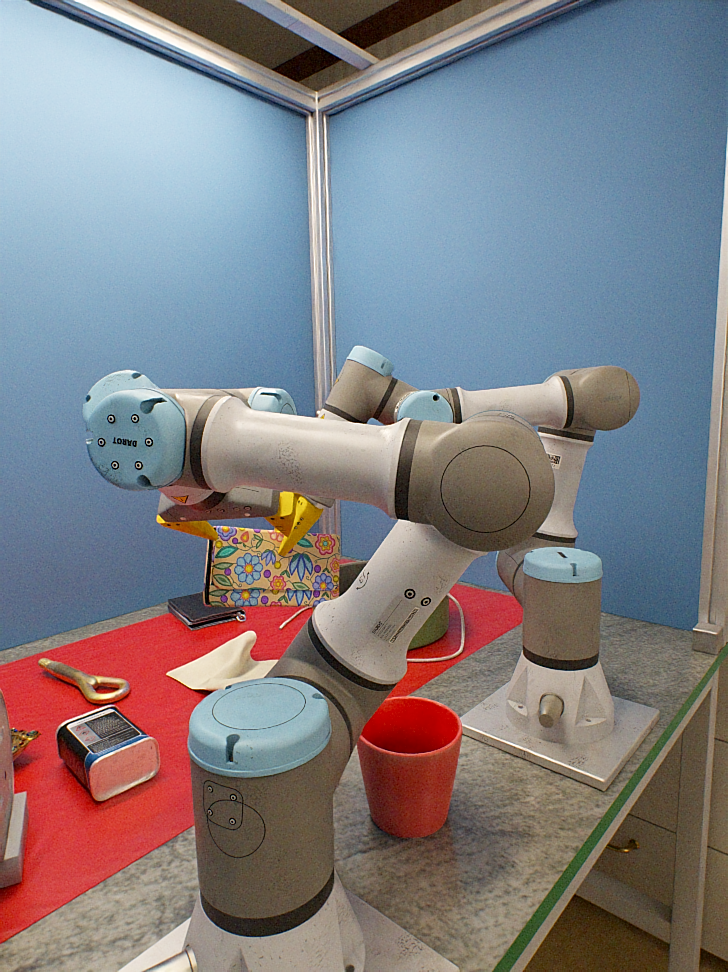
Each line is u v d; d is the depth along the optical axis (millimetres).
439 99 1243
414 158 1300
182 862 558
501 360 1226
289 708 392
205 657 941
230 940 374
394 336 1393
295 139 1418
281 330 1433
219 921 378
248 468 379
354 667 461
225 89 1270
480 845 571
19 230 1005
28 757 725
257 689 418
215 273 1288
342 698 458
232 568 785
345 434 368
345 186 1432
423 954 447
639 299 1043
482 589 1302
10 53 974
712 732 1025
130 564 1198
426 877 535
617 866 1313
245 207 1331
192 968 383
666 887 1249
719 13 919
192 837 589
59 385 1071
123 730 691
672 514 1051
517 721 740
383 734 645
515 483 330
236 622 1141
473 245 1234
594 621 714
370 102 1356
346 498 378
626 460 1090
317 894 388
